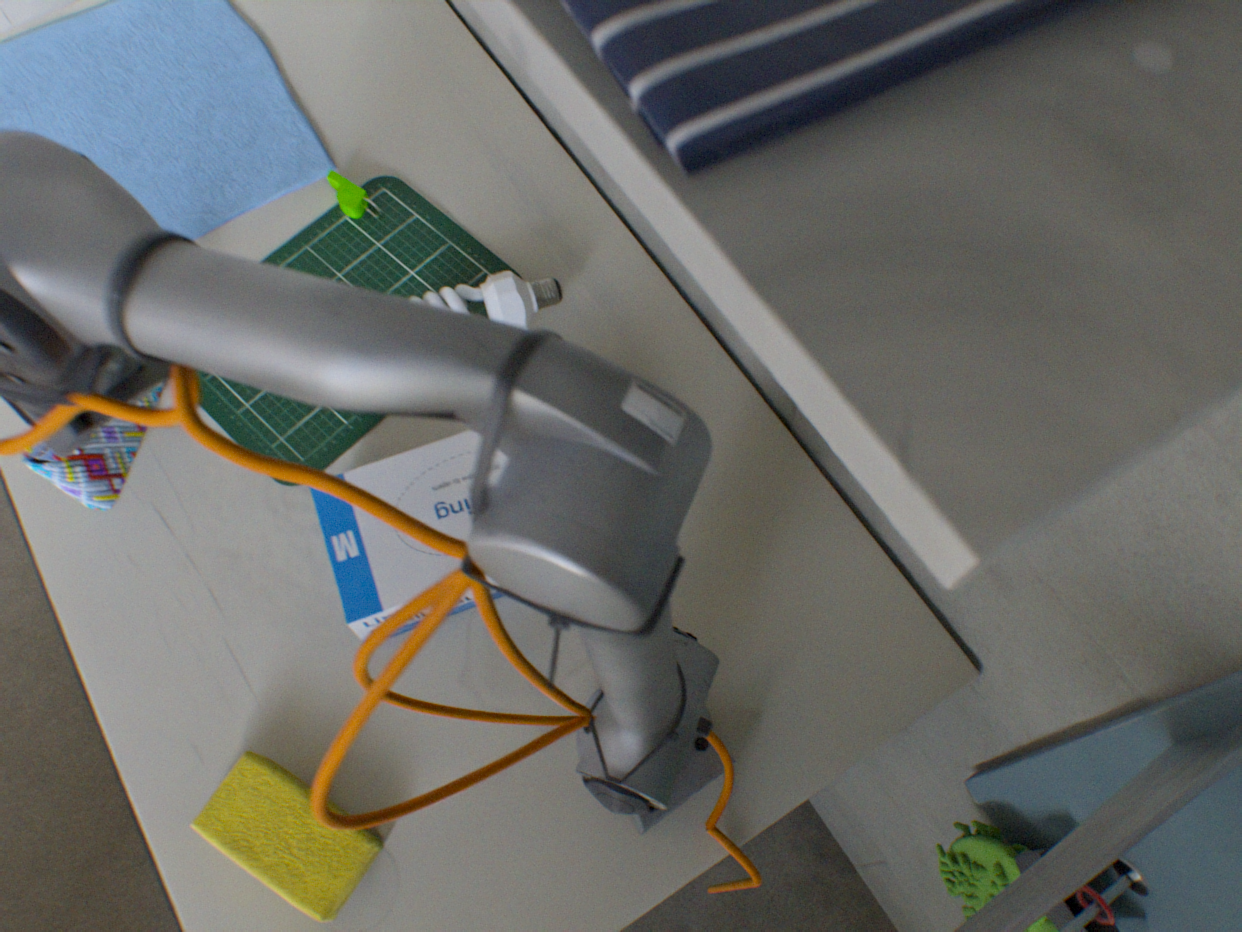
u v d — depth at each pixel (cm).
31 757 155.2
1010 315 23.6
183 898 68.6
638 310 90.5
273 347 28.7
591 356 30.6
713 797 72.0
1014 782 78.0
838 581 79.3
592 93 26.6
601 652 43.1
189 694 74.8
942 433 22.2
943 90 26.8
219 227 94.3
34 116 100.0
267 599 78.2
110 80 102.3
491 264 92.1
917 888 124.5
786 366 24.1
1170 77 27.1
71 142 98.5
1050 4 27.1
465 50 104.9
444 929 67.9
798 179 25.3
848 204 25.0
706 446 32.8
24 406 48.9
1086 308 23.7
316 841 67.0
